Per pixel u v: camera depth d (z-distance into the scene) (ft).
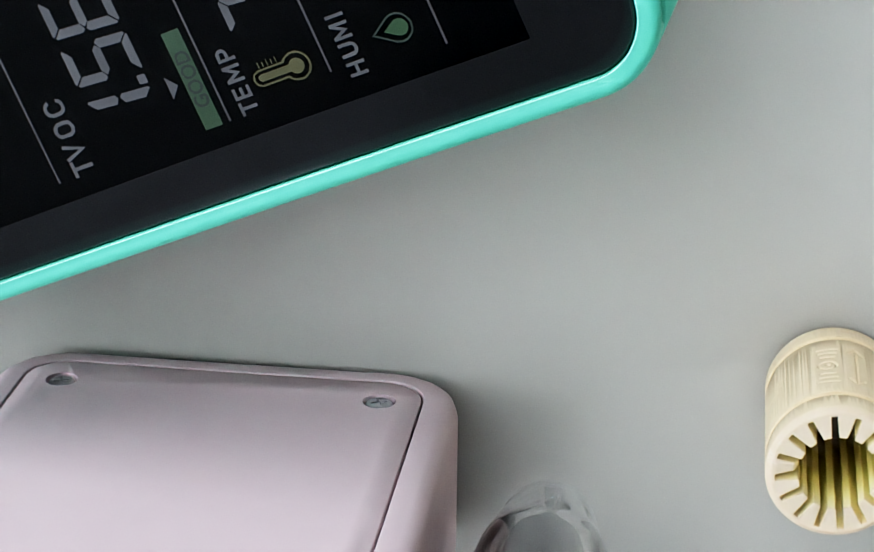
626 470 1.122
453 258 1.092
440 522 1.033
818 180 1.045
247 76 0.876
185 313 1.128
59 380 1.103
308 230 1.099
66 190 0.923
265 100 0.878
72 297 1.135
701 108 1.041
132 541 0.934
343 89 0.866
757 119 1.038
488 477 1.137
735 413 1.100
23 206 0.932
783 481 0.994
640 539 1.137
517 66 0.841
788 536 1.122
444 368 1.116
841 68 1.022
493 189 1.074
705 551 1.134
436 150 0.866
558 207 1.073
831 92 1.027
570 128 1.056
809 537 1.121
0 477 0.992
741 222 1.060
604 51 0.829
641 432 1.113
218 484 0.990
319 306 1.114
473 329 1.105
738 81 1.033
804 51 1.021
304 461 1.014
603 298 1.087
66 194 0.924
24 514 0.957
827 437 0.982
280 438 1.038
